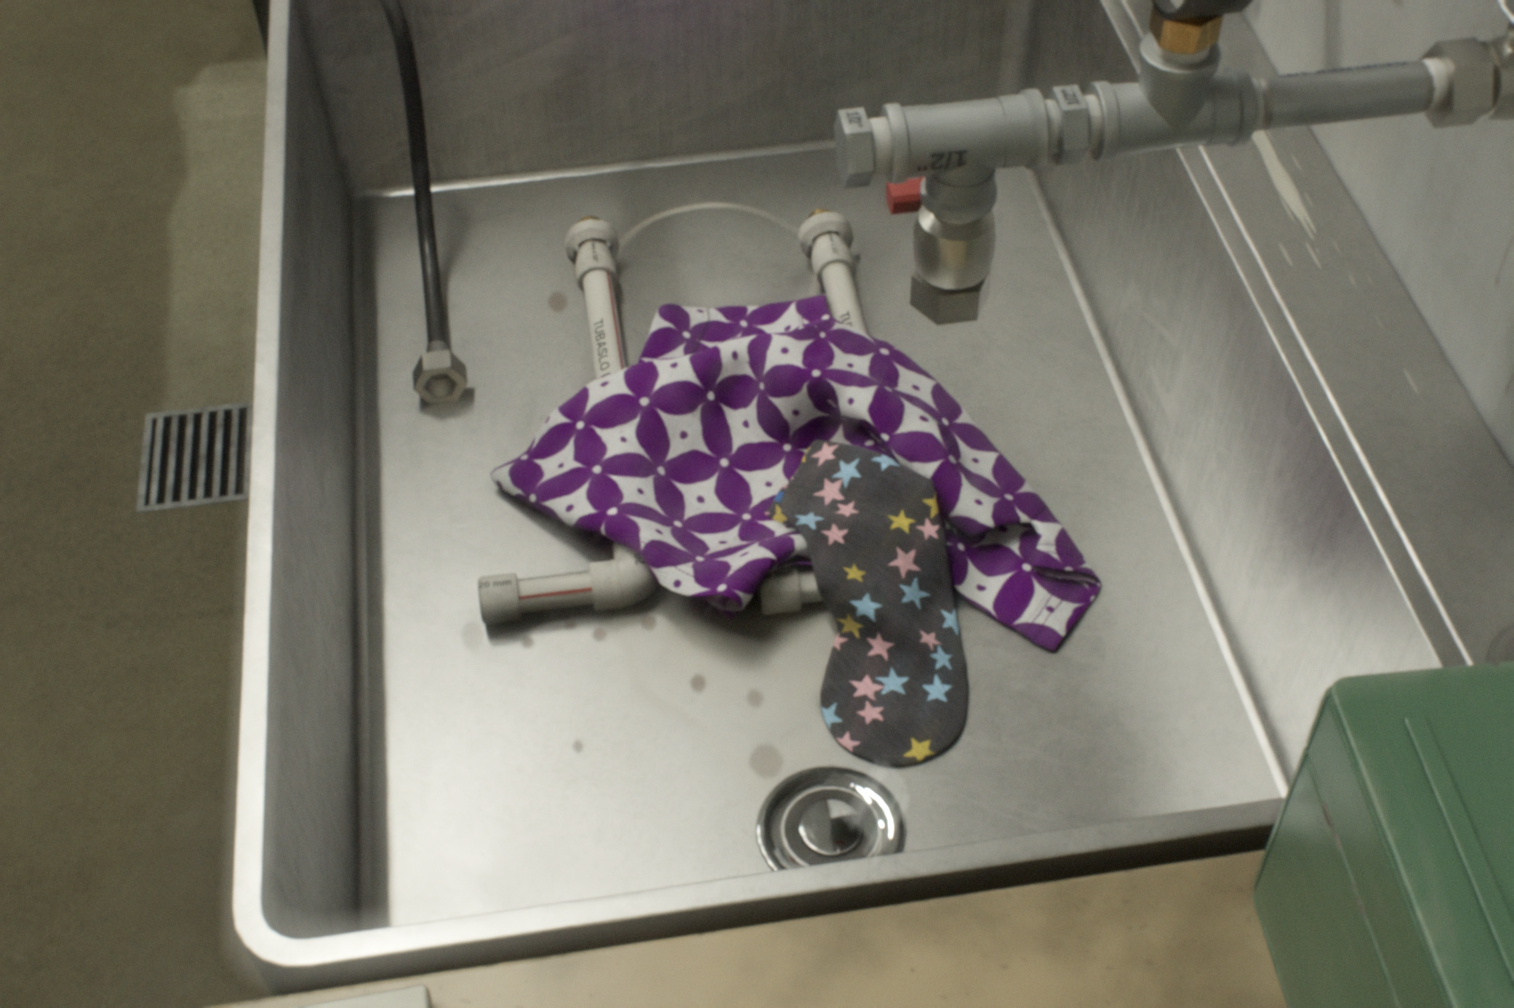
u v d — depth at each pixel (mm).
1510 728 596
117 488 1954
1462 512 845
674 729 996
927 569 1038
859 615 1018
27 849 1656
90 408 2037
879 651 1021
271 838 749
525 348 1201
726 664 1025
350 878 913
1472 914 551
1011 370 1181
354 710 999
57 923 1605
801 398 1098
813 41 1280
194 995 1557
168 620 1832
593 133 1307
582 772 978
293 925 767
